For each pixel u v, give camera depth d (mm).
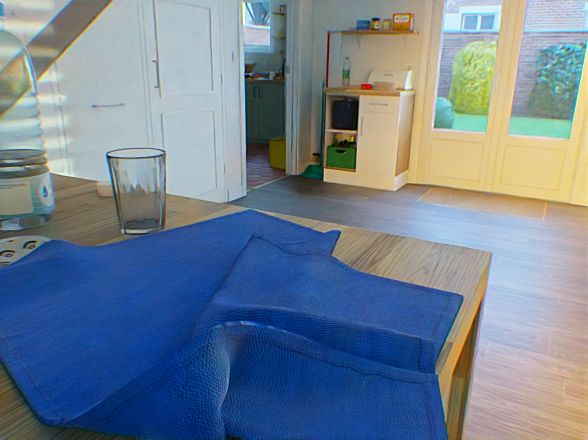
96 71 2725
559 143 4125
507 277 2694
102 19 2705
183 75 3344
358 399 313
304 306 417
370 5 4560
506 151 4354
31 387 323
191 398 270
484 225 3573
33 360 352
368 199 4200
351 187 4599
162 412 268
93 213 704
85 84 2676
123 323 404
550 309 2346
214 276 497
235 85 3888
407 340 360
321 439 279
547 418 1614
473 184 4550
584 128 4010
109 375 337
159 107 3194
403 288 479
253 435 277
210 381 277
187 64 3362
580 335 2122
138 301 442
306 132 5110
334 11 4736
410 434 284
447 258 566
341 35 4729
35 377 333
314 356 327
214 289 468
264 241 546
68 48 2551
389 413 301
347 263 546
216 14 3546
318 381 321
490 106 4303
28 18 2341
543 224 3624
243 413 288
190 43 3355
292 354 322
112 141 2900
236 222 666
